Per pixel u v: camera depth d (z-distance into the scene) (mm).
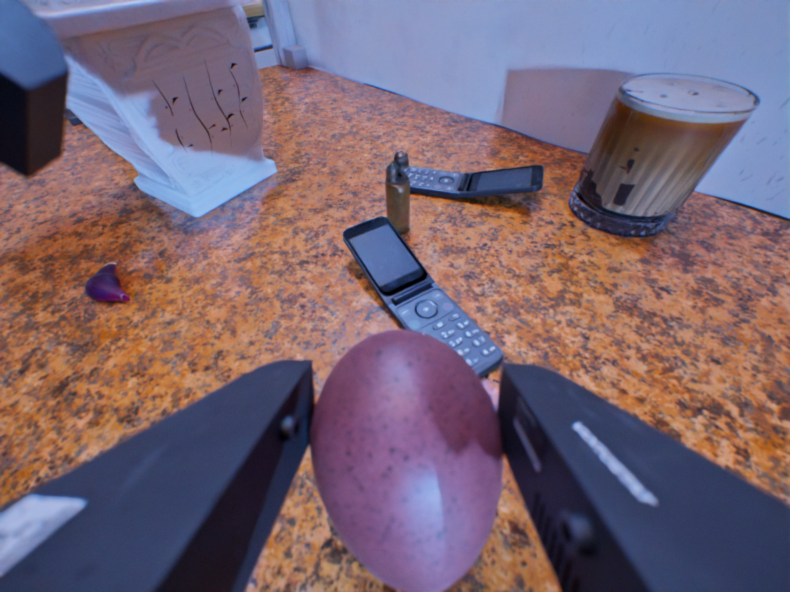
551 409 73
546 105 409
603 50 341
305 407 93
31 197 383
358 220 330
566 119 401
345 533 81
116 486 52
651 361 214
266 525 67
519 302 251
